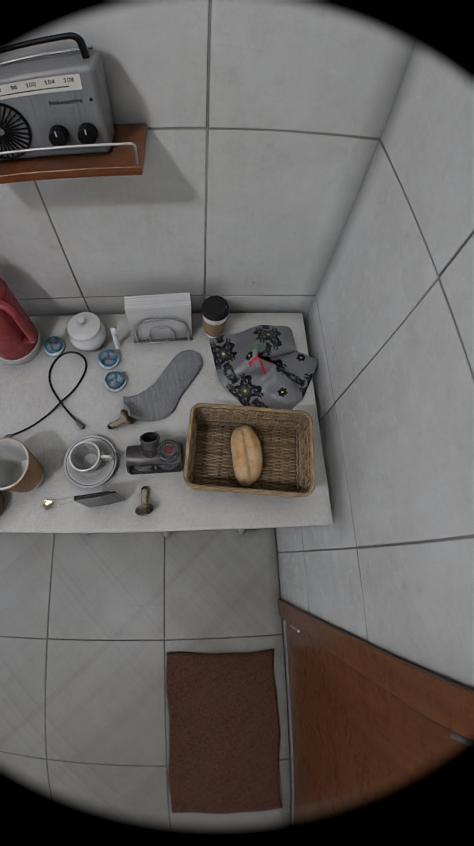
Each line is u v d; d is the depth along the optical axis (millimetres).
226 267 815
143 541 1438
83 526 742
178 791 1099
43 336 907
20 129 429
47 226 684
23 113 412
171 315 827
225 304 832
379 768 531
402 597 520
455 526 408
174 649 1297
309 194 644
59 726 1172
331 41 406
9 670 1234
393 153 505
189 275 835
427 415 467
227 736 1185
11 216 653
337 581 790
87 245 737
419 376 484
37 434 811
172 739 1172
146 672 1262
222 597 1372
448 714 367
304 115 509
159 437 762
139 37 400
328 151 565
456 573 401
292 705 1166
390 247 542
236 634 1324
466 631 375
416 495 493
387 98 478
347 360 728
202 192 637
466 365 390
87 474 778
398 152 491
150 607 1349
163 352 902
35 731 1157
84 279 830
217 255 780
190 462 750
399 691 486
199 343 915
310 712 959
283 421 795
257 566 1418
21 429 814
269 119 516
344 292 731
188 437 726
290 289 890
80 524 743
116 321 931
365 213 617
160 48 417
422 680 432
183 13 374
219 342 906
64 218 670
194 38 407
